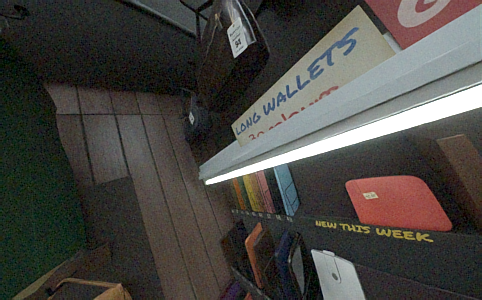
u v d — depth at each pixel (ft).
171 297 1.336
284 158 0.702
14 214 0.549
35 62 1.177
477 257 0.432
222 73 0.834
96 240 1.154
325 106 0.491
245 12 0.678
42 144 0.839
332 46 0.460
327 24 0.873
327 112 0.473
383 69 0.358
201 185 2.070
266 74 1.340
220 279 1.711
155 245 1.422
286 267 0.931
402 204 0.627
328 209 0.963
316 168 1.077
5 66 0.685
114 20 1.194
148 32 1.402
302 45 1.023
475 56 0.241
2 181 0.534
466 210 0.485
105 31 1.232
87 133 1.407
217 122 2.341
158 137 1.918
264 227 1.297
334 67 0.469
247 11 0.727
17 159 0.629
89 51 1.305
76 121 1.383
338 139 0.494
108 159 1.443
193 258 1.608
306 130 0.544
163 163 1.821
